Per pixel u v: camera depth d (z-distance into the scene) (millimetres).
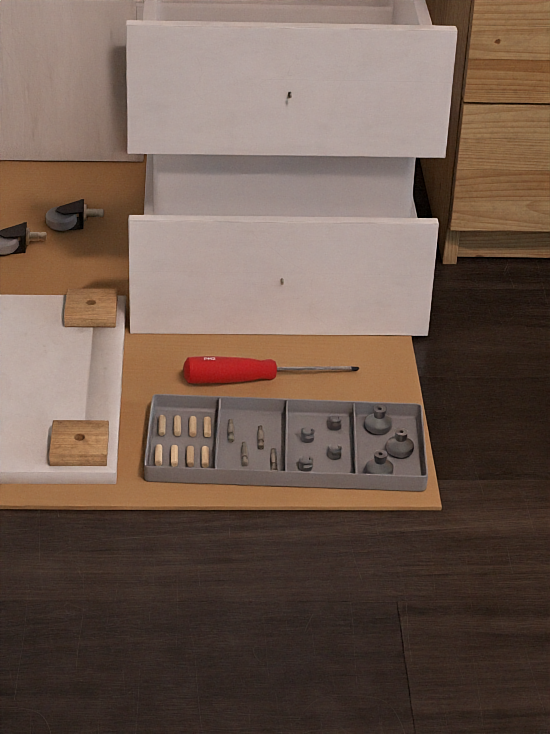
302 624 1689
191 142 1934
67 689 1607
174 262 2019
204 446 1882
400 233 2010
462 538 1801
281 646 1663
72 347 2017
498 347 2087
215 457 1854
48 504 1812
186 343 2060
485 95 2076
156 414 1940
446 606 1716
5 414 1908
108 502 1818
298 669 1639
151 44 1867
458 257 2251
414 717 1594
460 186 2147
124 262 2201
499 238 2230
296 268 2030
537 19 2021
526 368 2053
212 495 1833
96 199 2327
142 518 1809
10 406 1920
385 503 1833
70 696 1600
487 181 2144
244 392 1984
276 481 1843
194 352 2045
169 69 1884
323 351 2056
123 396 1970
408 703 1608
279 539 1790
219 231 1999
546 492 1867
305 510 1829
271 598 1718
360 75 1897
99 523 1800
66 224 2242
